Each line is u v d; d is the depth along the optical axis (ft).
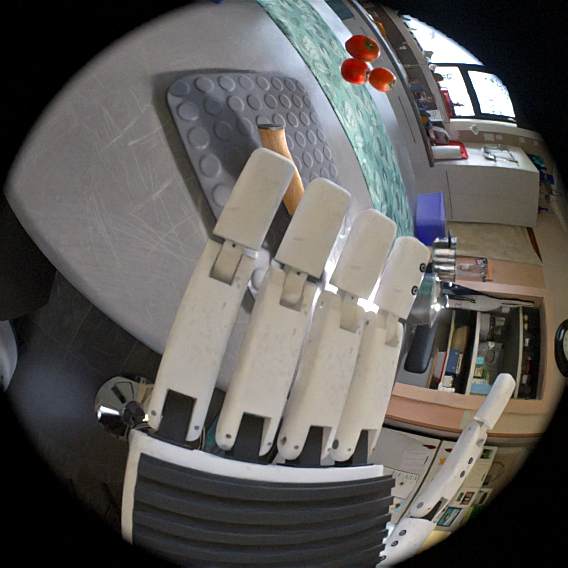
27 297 0.684
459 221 5.844
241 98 0.557
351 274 0.237
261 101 0.616
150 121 0.392
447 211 5.764
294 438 0.194
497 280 4.101
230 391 0.198
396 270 0.259
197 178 0.512
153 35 0.271
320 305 0.257
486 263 4.451
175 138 0.454
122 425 2.582
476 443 0.222
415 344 2.513
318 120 0.860
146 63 0.314
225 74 0.493
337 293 0.263
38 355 1.713
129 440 1.528
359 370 0.250
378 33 2.386
